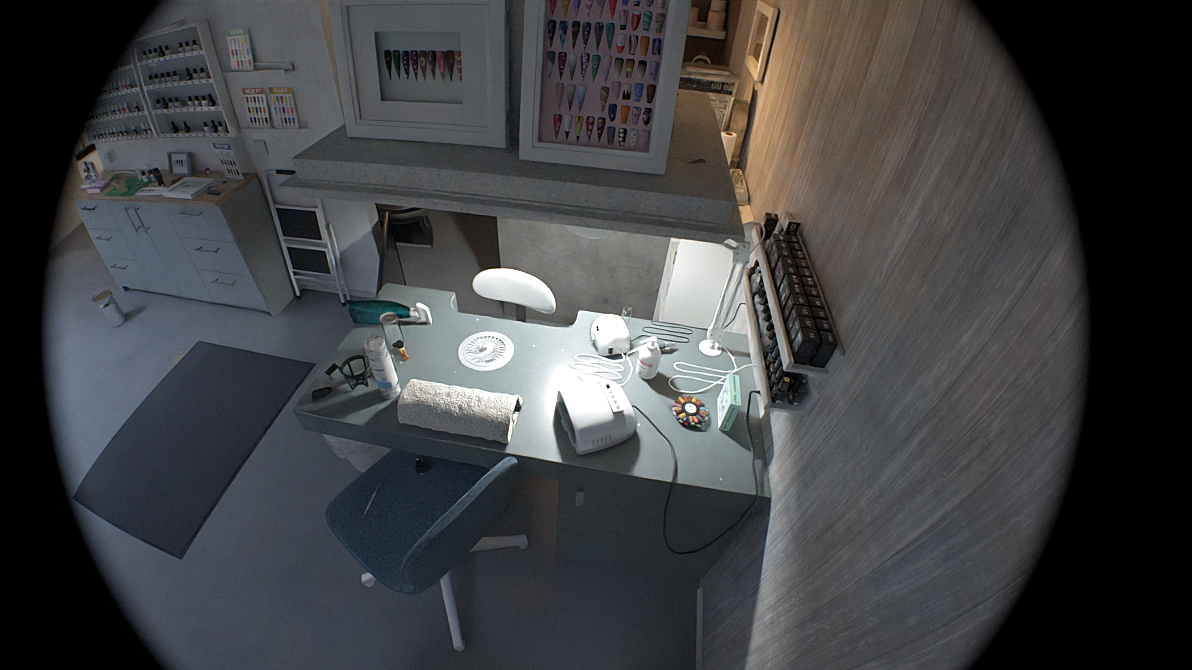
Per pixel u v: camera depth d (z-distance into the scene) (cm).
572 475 131.6
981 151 57.2
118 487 190.7
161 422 221.0
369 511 142.6
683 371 154.9
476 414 129.6
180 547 174.9
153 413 224.7
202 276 268.4
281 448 216.1
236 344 266.6
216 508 190.5
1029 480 42.7
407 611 166.8
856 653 68.7
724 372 155.2
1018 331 48.4
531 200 79.6
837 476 89.0
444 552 109.9
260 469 206.9
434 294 180.8
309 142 232.4
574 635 163.6
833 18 116.0
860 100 98.1
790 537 105.4
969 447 54.3
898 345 75.0
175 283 278.6
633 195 75.7
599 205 78.1
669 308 215.4
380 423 135.2
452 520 104.6
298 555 179.1
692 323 219.1
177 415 225.1
